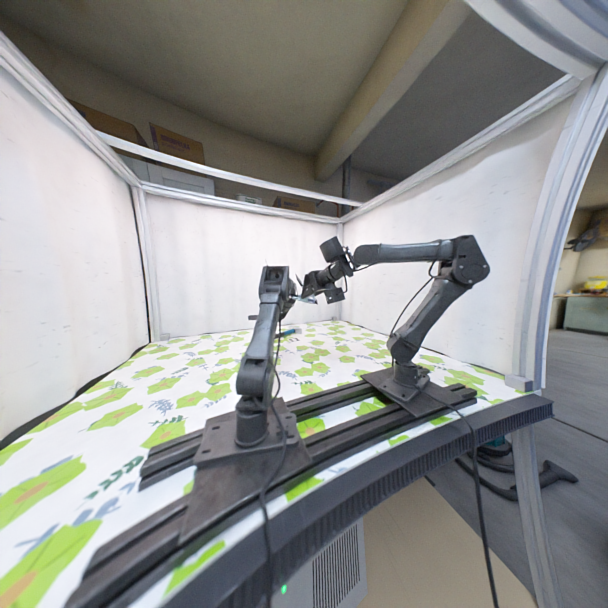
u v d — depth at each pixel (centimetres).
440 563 77.4
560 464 144.4
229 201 117.6
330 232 156.6
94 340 71.1
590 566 104.2
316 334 120.2
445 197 86.7
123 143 77.6
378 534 81.1
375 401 53.9
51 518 33.5
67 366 59.3
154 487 34.4
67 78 142.0
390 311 115.4
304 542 29.0
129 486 35.2
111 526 31.0
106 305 75.2
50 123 66.9
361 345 99.5
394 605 69.4
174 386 62.7
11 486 39.3
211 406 52.3
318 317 158.5
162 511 28.0
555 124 65.0
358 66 133.9
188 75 140.9
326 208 223.3
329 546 62.8
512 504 117.5
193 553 27.0
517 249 68.6
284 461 32.1
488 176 74.2
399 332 52.9
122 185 96.4
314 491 32.5
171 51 131.1
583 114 58.5
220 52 128.3
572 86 60.0
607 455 158.0
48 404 56.8
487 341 76.2
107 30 128.9
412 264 100.9
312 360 81.0
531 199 66.7
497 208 72.4
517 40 47.5
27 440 48.2
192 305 118.2
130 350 89.8
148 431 45.5
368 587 71.3
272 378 37.9
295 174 204.4
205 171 89.5
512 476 131.0
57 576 28.3
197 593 25.1
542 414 58.6
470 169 79.5
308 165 209.5
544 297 61.3
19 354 51.4
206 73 138.5
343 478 34.3
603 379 263.0
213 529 27.7
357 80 140.9
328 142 182.9
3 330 48.3
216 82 142.7
